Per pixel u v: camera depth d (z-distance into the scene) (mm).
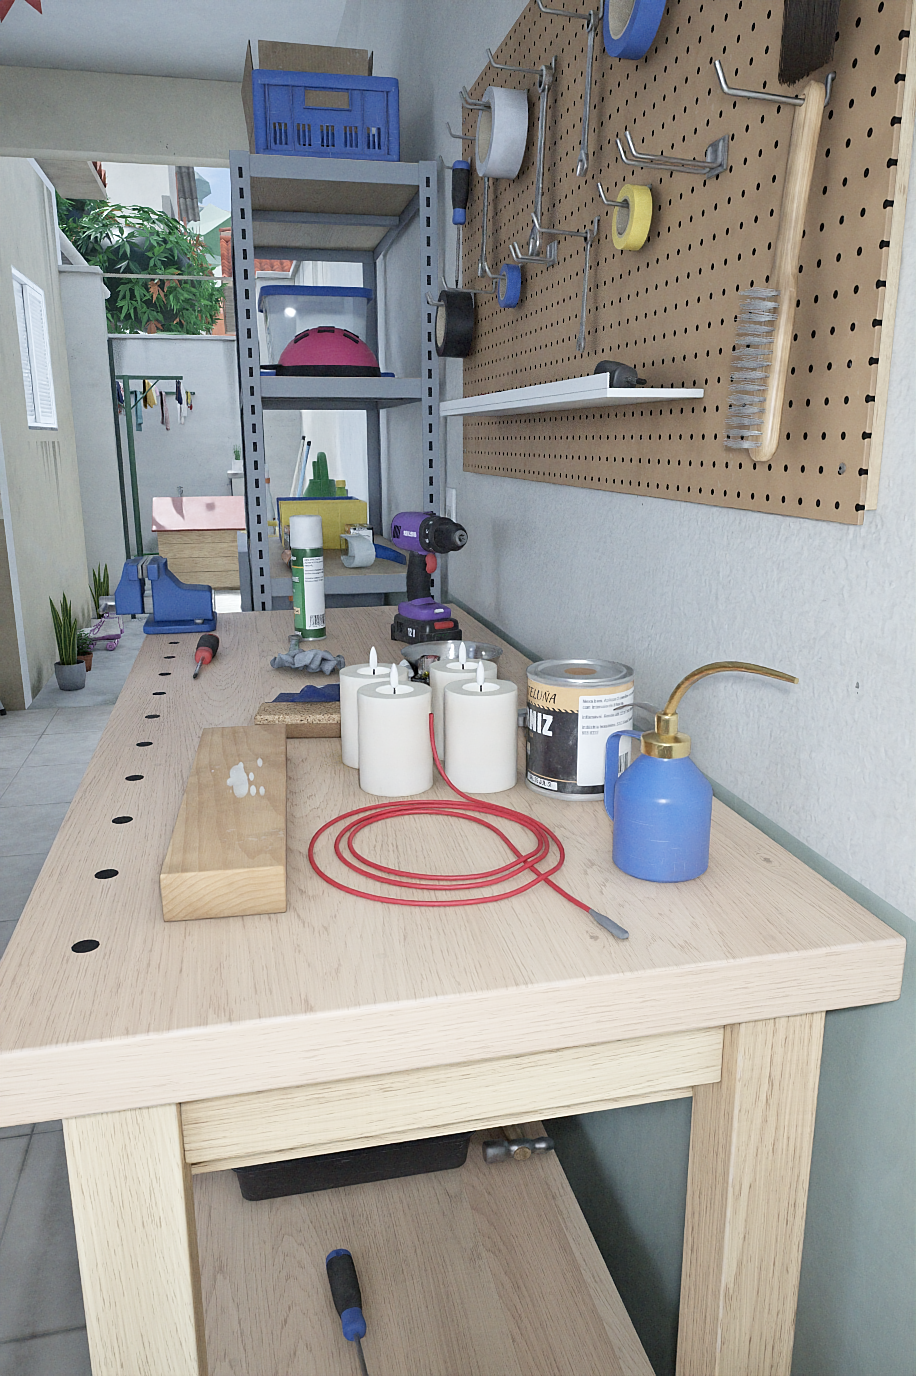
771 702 893
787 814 877
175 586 1811
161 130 4092
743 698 943
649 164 881
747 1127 743
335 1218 1293
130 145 4080
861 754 765
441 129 2062
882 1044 760
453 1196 1330
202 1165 728
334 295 2501
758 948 678
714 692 1000
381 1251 1240
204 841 766
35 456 5240
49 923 717
